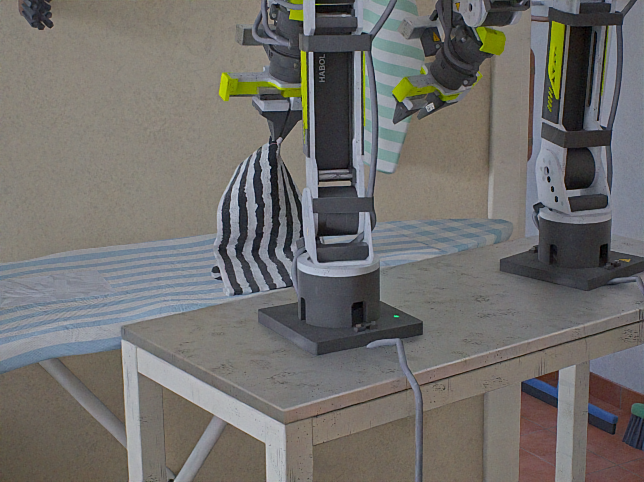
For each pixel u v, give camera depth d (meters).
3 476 1.987
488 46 1.834
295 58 1.653
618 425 3.498
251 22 2.041
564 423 1.976
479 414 2.464
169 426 2.119
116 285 1.750
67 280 1.776
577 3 1.567
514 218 2.387
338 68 1.432
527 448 3.355
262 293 1.692
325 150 1.452
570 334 1.453
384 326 1.419
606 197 1.648
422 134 2.257
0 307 1.657
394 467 2.383
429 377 1.331
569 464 1.982
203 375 1.339
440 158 2.288
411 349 1.388
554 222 1.640
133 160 1.987
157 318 1.507
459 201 2.330
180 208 2.046
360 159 1.423
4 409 1.965
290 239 1.791
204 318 1.505
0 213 1.897
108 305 1.659
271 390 1.273
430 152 2.274
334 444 2.301
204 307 1.635
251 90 1.676
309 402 1.241
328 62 1.429
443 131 2.279
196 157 2.041
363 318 1.431
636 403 3.355
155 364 1.429
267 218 1.750
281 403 1.238
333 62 1.430
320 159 1.454
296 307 1.492
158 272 1.811
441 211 2.314
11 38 1.850
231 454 2.193
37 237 1.934
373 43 2.101
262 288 1.699
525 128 2.368
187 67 2.001
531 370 1.428
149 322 1.493
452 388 1.357
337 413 1.266
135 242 2.018
